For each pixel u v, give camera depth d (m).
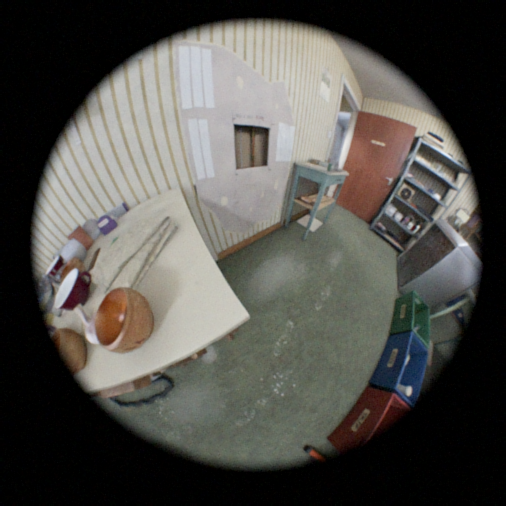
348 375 0.391
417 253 0.676
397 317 0.537
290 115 0.543
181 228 0.241
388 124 0.572
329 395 0.320
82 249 0.135
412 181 0.656
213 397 0.346
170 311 0.120
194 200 0.619
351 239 1.392
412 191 0.746
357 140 1.143
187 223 0.254
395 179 1.018
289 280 0.989
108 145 0.148
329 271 1.043
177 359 0.084
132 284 0.123
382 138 0.790
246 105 0.383
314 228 1.499
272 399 0.358
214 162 0.544
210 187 0.634
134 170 0.299
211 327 0.114
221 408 0.295
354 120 0.959
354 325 0.655
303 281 0.979
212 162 0.536
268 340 0.654
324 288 0.921
